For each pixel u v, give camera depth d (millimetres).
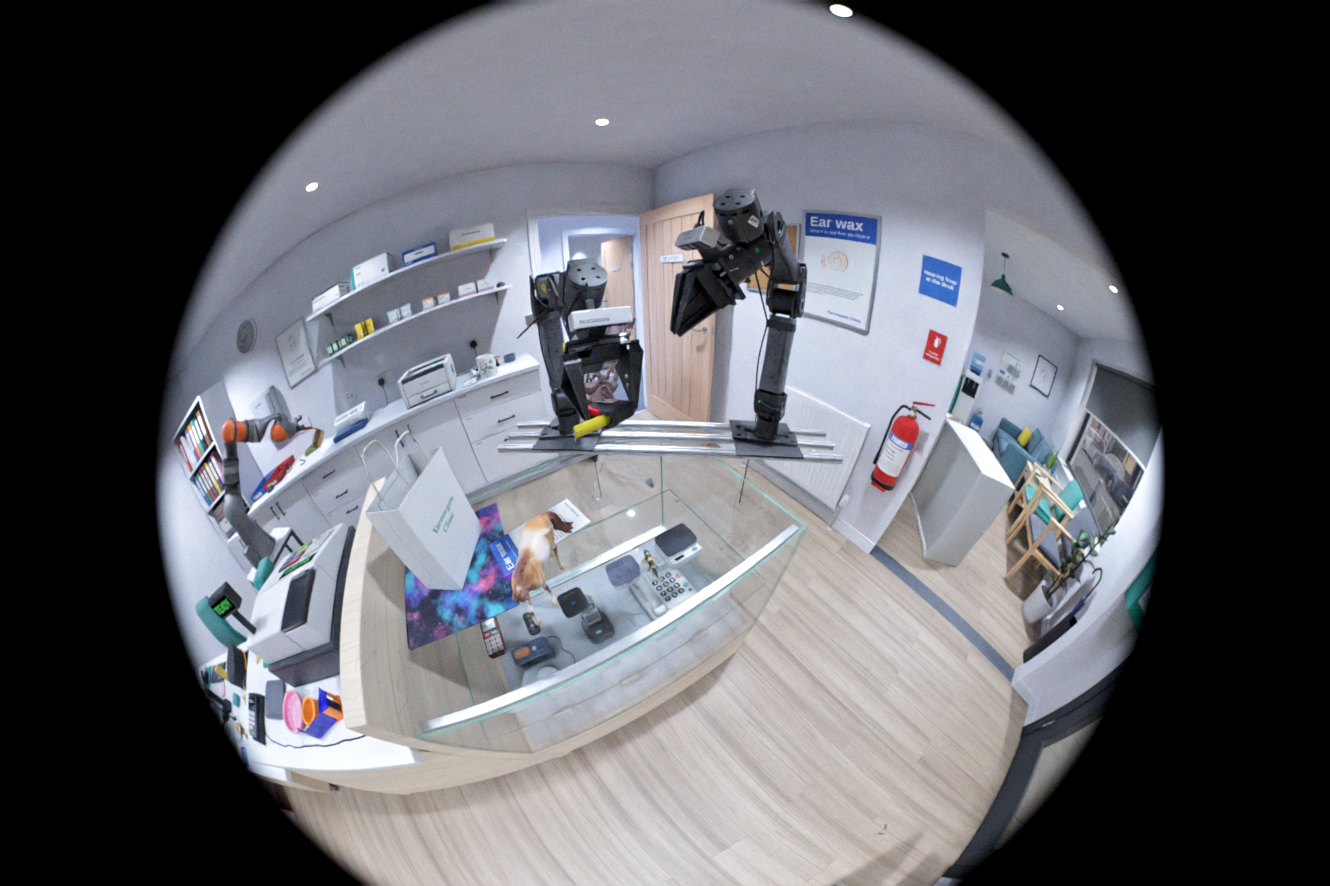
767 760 766
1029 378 1629
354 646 230
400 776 265
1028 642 626
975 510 1086
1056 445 1253
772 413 705
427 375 1342
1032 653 504
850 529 1630
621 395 3429
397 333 1353
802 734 831
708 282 342
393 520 327
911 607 1203
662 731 916
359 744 171
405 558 384
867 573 1444
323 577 314
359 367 1260
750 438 778
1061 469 1056
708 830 533
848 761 667
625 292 3630
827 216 931
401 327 1351
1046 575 853
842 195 794
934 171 333
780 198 1066
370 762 154
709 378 2084
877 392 1206
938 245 574
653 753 836
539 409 1914
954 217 419
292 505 909
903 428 1025
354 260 820
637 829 547
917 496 1818
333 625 280
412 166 548
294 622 206
